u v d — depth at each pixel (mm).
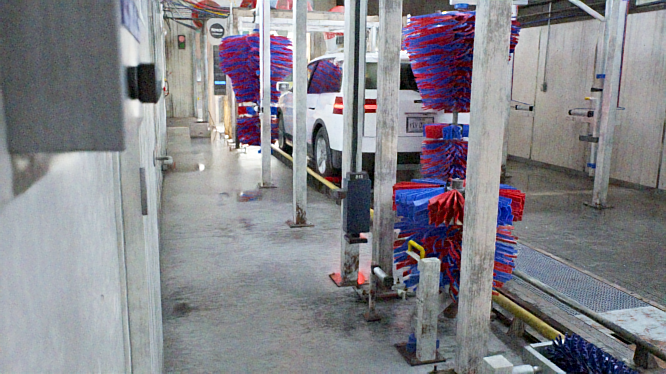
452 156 5856
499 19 2069
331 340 2816
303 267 3894
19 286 443
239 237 4601
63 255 616
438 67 5587
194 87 17675
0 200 405
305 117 4828
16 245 440
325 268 3879
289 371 2514
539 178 7557
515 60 9127
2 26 413
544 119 8484
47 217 547
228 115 11417
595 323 3053
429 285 2527
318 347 2741
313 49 18493
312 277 3701
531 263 4042
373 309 3054
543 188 6859
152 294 1538
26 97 426
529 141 8863
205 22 12701
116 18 433
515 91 9167
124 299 1265
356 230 3438
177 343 2764
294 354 2669
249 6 13647
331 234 4724
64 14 423
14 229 436
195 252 4195
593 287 3598
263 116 6547
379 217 3245
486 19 2071
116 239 1212
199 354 2657
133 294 1295
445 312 3015
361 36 3327
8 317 412
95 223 884
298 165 4892
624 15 5527
